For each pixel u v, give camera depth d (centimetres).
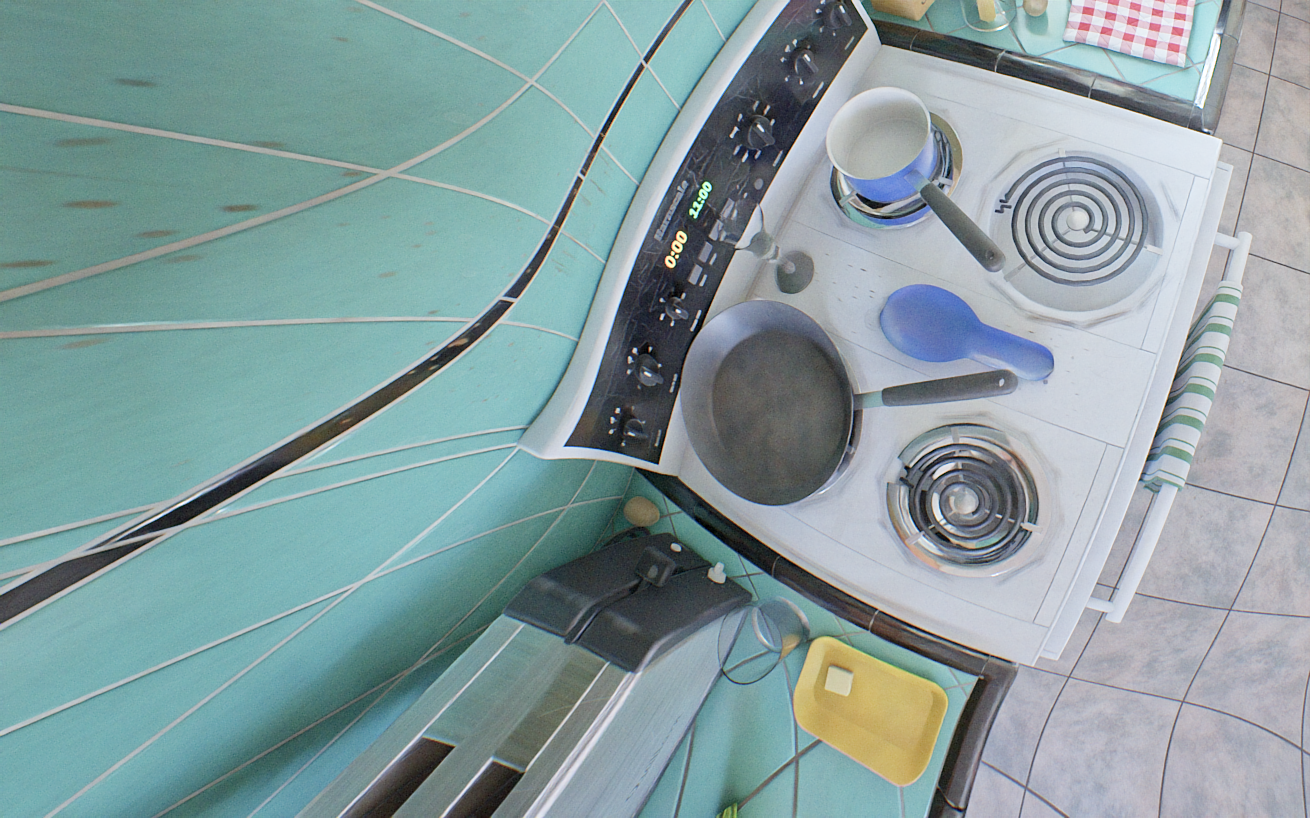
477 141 34.7
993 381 58.5
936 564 58.8
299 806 46.7
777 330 69.0
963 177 80.3
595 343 48.0
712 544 57.4
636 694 38.3
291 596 38.9
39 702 35.5
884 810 45.5
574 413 44.7
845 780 46.4
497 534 46.1
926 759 45.8
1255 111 192.5
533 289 41.6
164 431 32.4
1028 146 82.1
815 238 76.9
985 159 81.4
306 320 32.9
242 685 40.1
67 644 34.8
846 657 51.3
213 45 28.6
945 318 71.7
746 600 51.7
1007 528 63.0
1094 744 108.6
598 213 50.1
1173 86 85.7
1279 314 163.1
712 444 60.9
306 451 35.4
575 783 37.0
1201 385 76.5
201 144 29.2
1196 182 79.3
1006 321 71.9
